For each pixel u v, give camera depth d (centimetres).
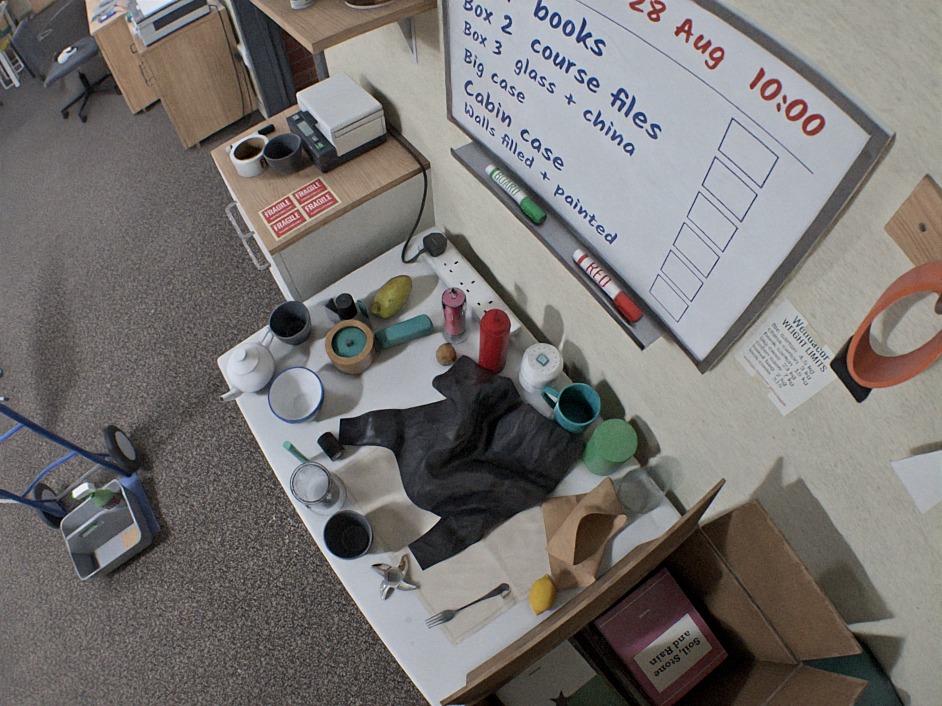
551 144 70.2
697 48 40.0
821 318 47.5
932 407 37.7
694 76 42.6
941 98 22.8
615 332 88.5
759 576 61.2
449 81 81.2
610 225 70.3
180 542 164.5
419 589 92.6
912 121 26.5
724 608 73.5
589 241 77.1
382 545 95.8
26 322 202.1
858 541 56.4
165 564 160.9
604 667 85.1
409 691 146.9
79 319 201.7
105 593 154.5
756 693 61.2
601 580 87.1
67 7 386.0
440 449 96.2
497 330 93.7
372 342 106.4
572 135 65.1
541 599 87.5
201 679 144.8
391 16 68.8
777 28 32.3
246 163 108.1
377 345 112.0
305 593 159.4
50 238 223.6
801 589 54.5
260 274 208.2
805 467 61.3
